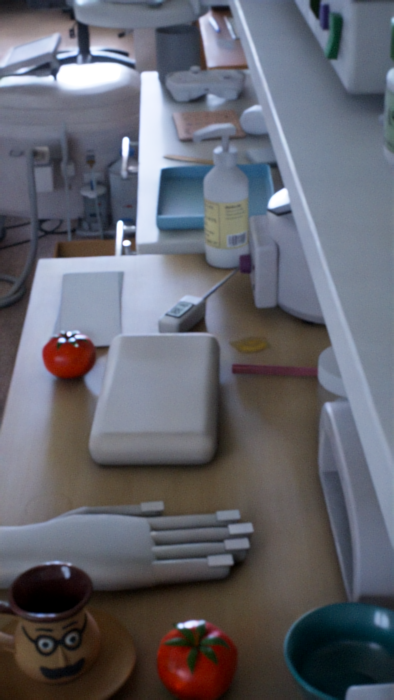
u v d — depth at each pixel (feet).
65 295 4.445
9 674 2.609
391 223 1.540
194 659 2.473
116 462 3.365
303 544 3.036
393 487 1.007
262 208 5.219
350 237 1.500
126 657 2.623
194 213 5.189
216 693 2.487
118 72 11.491
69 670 2.506
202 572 2.874
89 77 11.290
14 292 10.469
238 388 3.784
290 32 2.588
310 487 3.268
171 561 2.890
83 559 2.859
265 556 2.996
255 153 5.836
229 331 4.154
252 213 5.167
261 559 2.985
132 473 3.359
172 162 5.868
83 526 2.979
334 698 2.339
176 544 2.981
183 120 6.438
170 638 2.541
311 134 1.902
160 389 3.576
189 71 6.960
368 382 1.160
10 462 3.430
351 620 2.606
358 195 1.639
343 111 2.016
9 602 2.489
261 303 4.204
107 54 16.598
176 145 6.118
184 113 6.562
